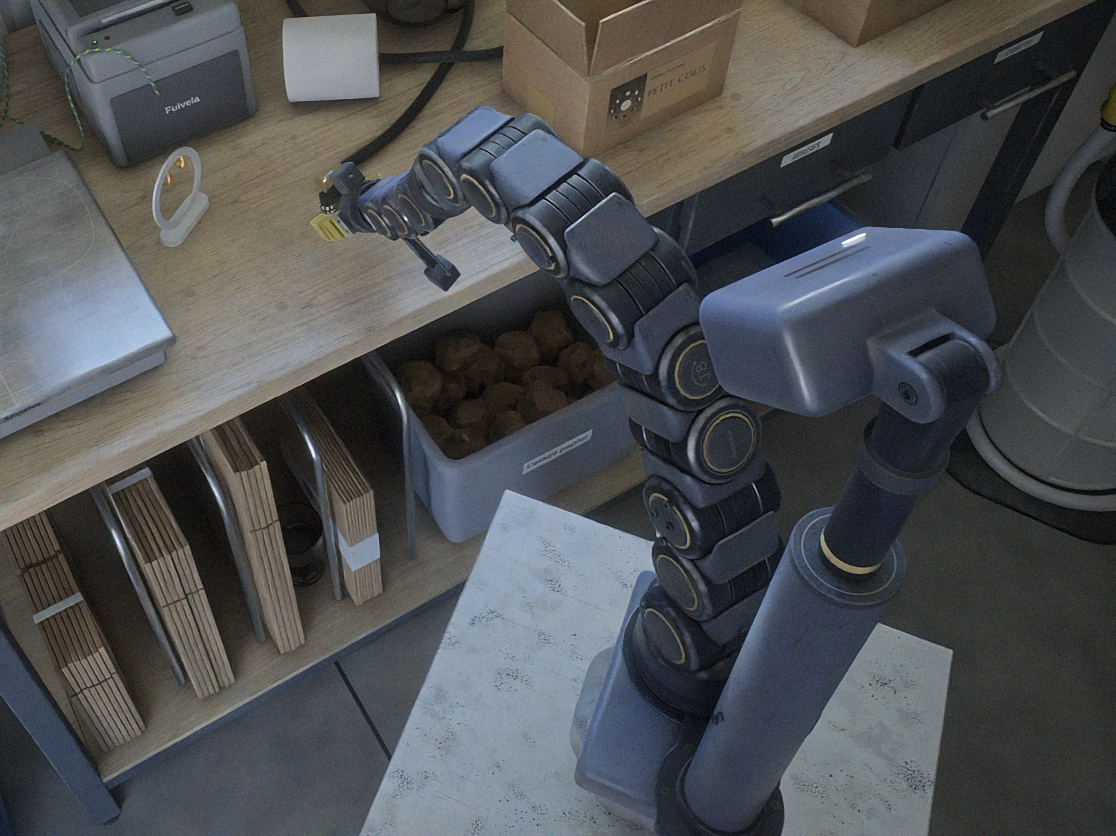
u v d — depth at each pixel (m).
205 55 1.296
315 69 1.339
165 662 1.751
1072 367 1.797
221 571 1.839
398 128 1.350
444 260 1.129
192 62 1.294
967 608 1.889
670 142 1.323
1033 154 1.794
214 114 1.353
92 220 1.228
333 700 1.861
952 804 1.709
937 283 0.485
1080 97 2.128
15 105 1.439
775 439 2.106
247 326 1.196
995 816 1.695
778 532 0.812
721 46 1.302
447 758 1.079
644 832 1.029
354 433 1.983
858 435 2.101
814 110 1.339
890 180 2.200
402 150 1.344
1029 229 2.374
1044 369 1.852
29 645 1.783
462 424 1.824
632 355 0.731
